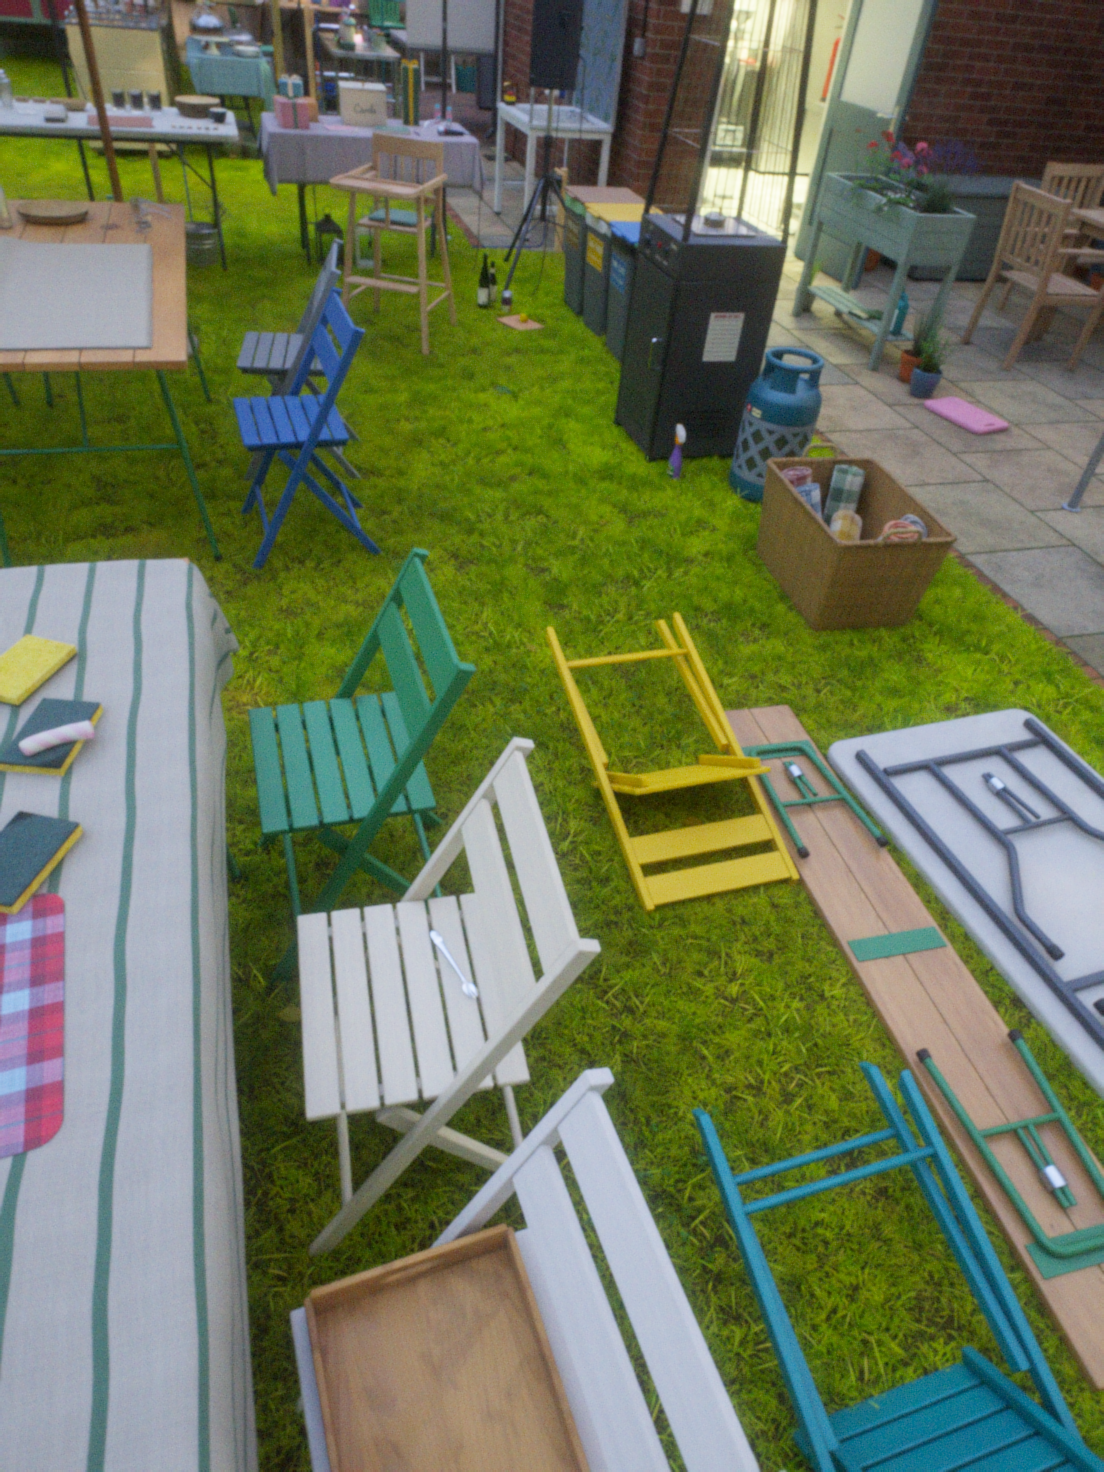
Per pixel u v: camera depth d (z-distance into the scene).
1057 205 5.070
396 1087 1.399
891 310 5.162
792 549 3.326
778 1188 1.790
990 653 3.222
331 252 3.511
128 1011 1.111
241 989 1.999
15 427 3.874
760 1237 1.719
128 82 7.326
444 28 5.927
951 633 3.314
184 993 1.131
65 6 10.392
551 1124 1.094
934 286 6.924
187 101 5.477
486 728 2.726
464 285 5.856
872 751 2.734
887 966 2.172
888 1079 1.972
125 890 1.243
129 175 7.269
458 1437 1.079
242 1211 1.165
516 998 1.287
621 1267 0.967
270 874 2.242
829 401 4.961
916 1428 1.461
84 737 1.416
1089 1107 1.968
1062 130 7.166
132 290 3.009
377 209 4.896
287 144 5.368
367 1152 1.756
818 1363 1.572
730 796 2.594
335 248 3.500
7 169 7.083
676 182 6.628
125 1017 1.105
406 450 4.036
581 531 3.611
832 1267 1.691
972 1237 1.576
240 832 2.342
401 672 1.816
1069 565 3.805
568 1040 1.987
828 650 3.158
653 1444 0.899
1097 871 2.445
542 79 5.273
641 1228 0.954
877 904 2.312
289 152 5.392
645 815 2.514
